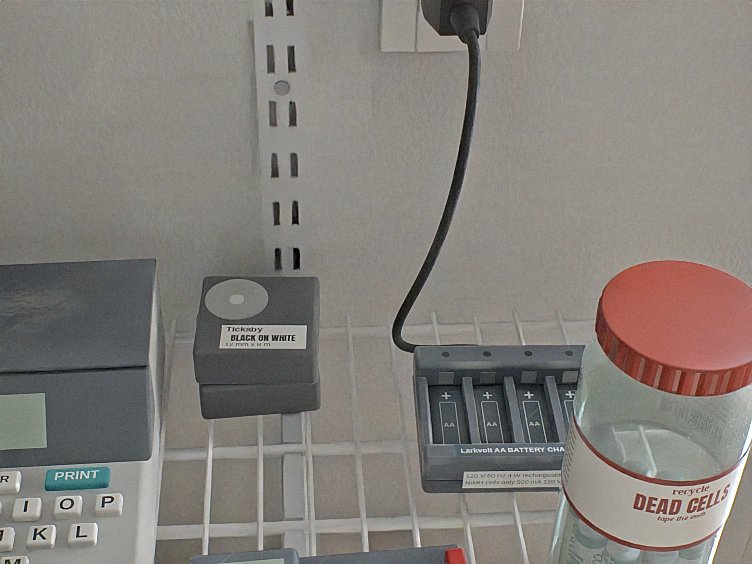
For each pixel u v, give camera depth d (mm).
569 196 678
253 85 619
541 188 673
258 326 616
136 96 619
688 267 468
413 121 640
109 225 669
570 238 697
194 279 697
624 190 678
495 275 711
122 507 546
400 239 689
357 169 657
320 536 852
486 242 695
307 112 632
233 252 687
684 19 612
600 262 710
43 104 618
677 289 457
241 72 614
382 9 576
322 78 619
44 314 597
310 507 585
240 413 628
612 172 669
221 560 526
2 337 583
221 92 621
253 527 579
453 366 627
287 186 645
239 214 670
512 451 578
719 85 638
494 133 648
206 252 685
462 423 615
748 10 611
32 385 567
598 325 452
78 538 527
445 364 627
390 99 630
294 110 630
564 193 676
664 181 676
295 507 590
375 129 641
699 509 466
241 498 821
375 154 651
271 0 590
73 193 654
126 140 635
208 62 609
